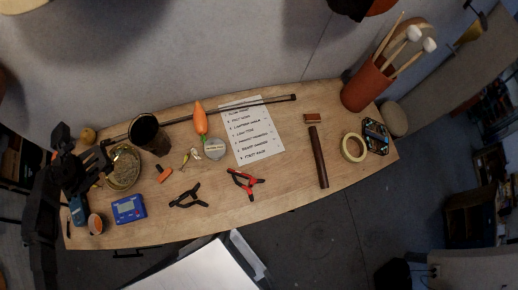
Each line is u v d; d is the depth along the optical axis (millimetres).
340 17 377
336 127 591
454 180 1635
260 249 1172
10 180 402
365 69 471
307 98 618
